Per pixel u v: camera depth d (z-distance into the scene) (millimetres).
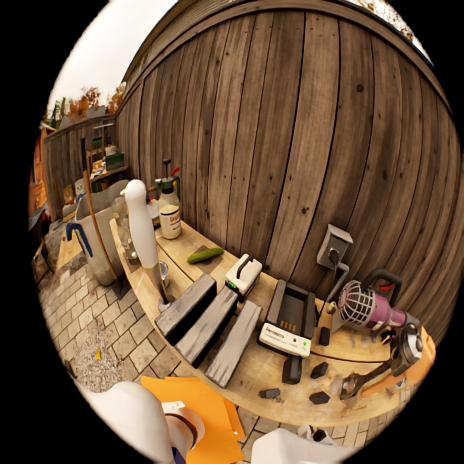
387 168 248
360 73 191
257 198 525
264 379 229
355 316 255
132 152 1136
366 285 264
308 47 245
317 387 185
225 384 169
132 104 931
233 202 586
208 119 521
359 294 270
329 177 373
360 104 239
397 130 180
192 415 140
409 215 215
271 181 478
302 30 219
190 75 488
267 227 542
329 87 276
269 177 477
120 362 282
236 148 504
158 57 523
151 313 302
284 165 438
